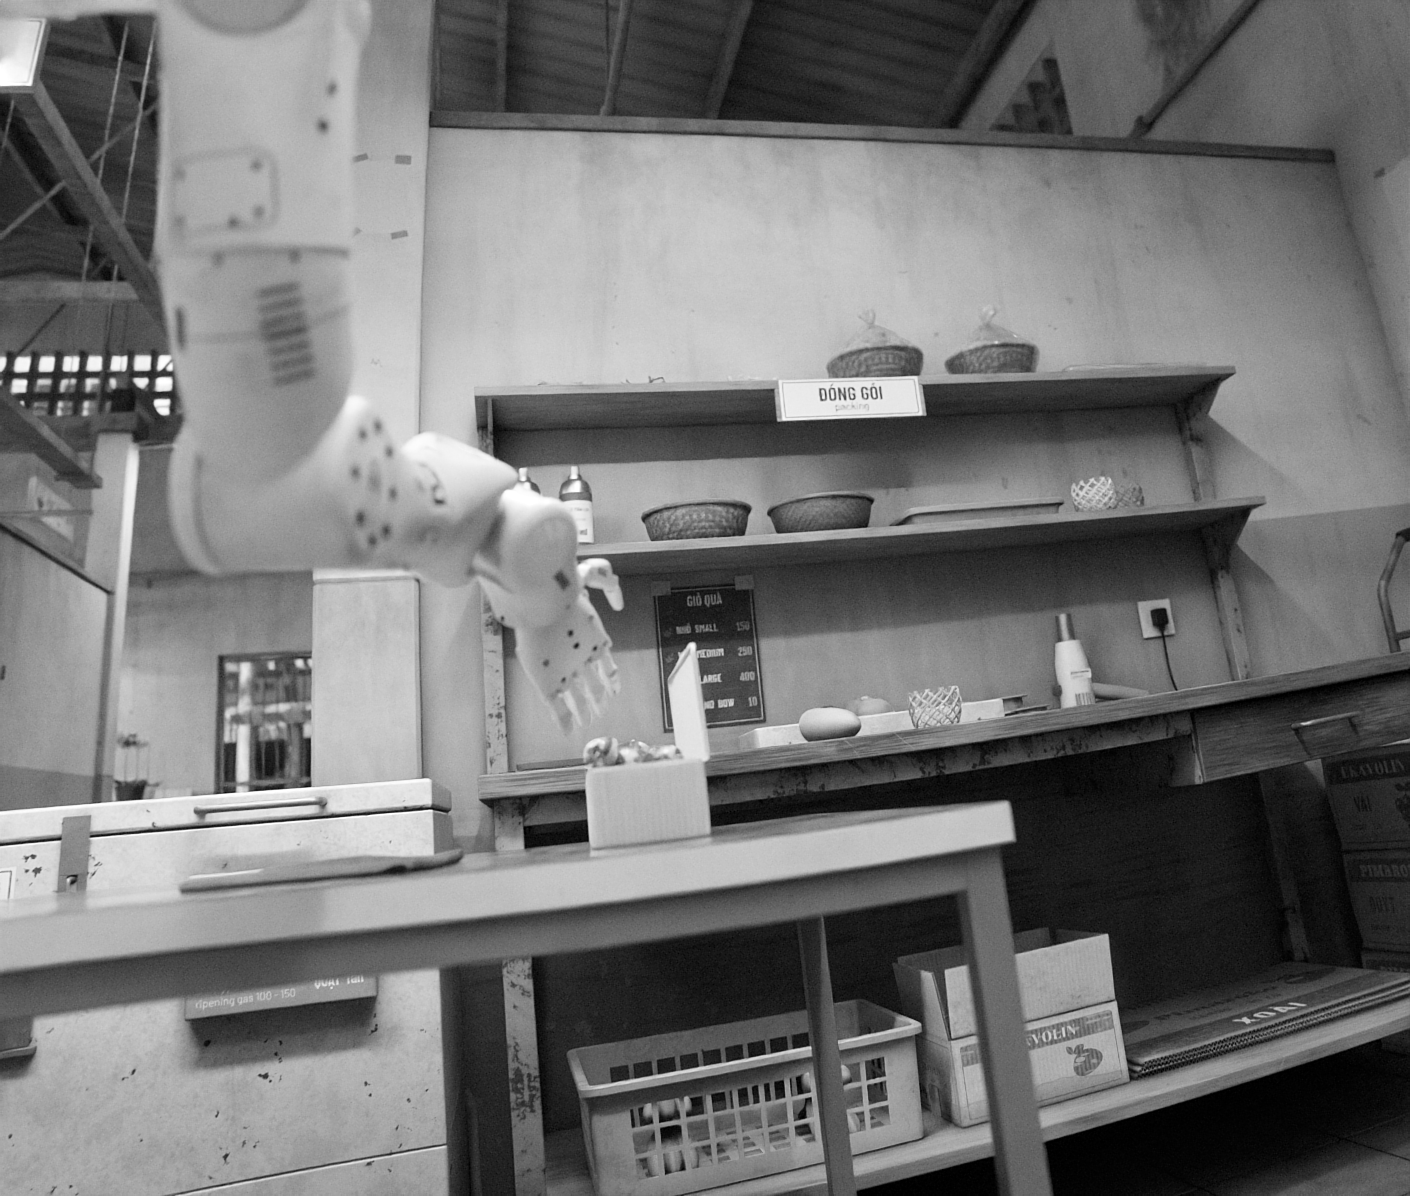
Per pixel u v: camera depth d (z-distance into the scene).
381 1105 1.438
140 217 8.615
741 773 1.730
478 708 2.261
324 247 0.563
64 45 6.677
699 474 2.606
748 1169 1.597
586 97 6.761
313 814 1.559
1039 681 2.659
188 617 9.027
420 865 0.895
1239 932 2.556
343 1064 1.444
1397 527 3.149
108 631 6.487
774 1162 1.612
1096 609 2.776
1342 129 3.589
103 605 6.472
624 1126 1.567
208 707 8.813
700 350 2.725
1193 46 4.376
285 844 1.531
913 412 2.567
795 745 1.771
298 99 0.558
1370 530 3.116
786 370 2.773
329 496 0.562
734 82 6.559
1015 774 2.553
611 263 2.740
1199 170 3.432
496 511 0.897
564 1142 1.890
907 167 3.111
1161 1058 1.856
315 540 0.568
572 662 1.027
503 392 2.298
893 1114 1.692
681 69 6.485
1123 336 3.113
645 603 2.454
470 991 2.047
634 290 2.731
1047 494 2.858
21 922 0.681
